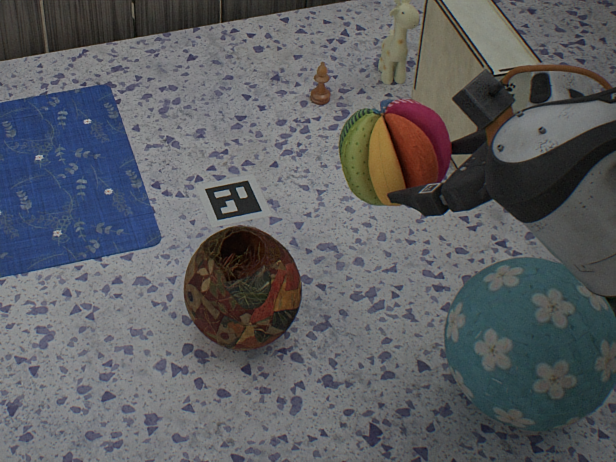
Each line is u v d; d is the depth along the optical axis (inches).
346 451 46.78
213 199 58.89
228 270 53.07
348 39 69.51
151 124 63.91
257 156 61.39
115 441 47.63
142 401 49.16
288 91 65.73
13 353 51.53
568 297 43.87
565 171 33.30
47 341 51.99
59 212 58.53
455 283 53.68
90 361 50.99
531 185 33.82
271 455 46.78
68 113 64.89
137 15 71.77
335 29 70.40
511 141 34.73
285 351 50.96
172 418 48.41
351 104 64.55
